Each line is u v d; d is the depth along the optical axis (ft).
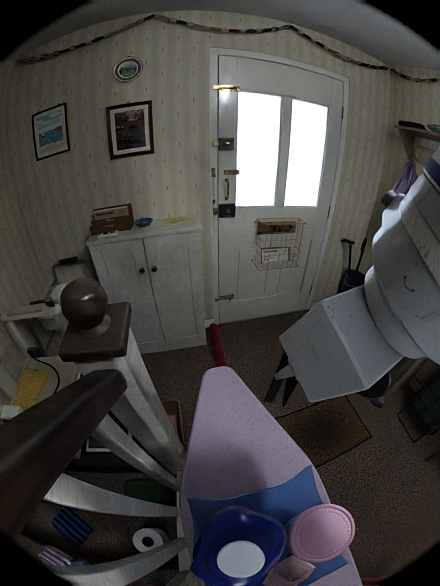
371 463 3.294
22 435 0.324
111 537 1.551
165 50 2.417
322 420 4.225
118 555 1.337
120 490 2.571
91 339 1.003
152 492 2.532
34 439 0.340
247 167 4.302
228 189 4.280
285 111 3.604
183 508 1.148
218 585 0.338
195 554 0.620
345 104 3.575
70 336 1.009
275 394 0.890
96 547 1.346
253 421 1.737
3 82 1.299
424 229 0.218
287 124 3.786
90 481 2.582
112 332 1.049
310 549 0.650
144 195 4.101
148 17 1.701
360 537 2.044
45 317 3.727
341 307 0.360
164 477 1.594
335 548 0.620
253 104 3.481
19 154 2.738
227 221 4.869
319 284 6.671
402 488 2.633
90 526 1.601
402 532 1.751
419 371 4.407
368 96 3.424
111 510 0.570
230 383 2.044
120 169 3.667
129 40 2.070
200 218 4.680
